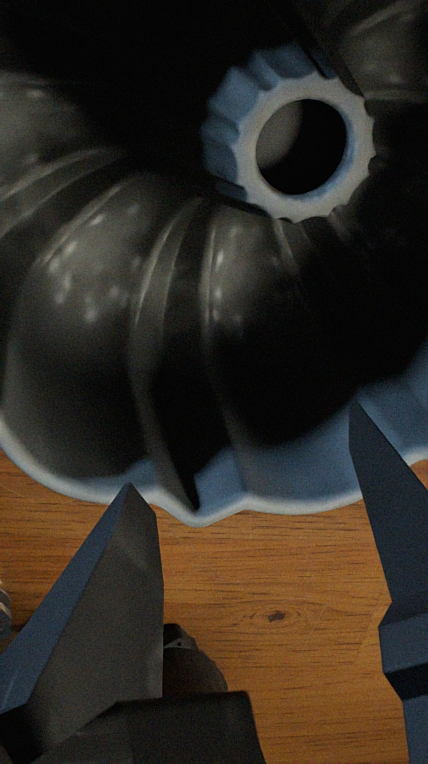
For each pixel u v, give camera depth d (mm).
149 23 301
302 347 385
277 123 273
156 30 299
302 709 552
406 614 103
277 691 537
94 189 342
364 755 592
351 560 493
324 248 383
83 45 312
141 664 171
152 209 350
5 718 137
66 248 353
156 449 333
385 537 133
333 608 510
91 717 155
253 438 355
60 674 150
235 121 254
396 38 342
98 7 306
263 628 505
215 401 363
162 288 376
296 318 386
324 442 356
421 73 351
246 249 375
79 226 349
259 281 384
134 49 303
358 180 271
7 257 342
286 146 277
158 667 176
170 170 312
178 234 362
